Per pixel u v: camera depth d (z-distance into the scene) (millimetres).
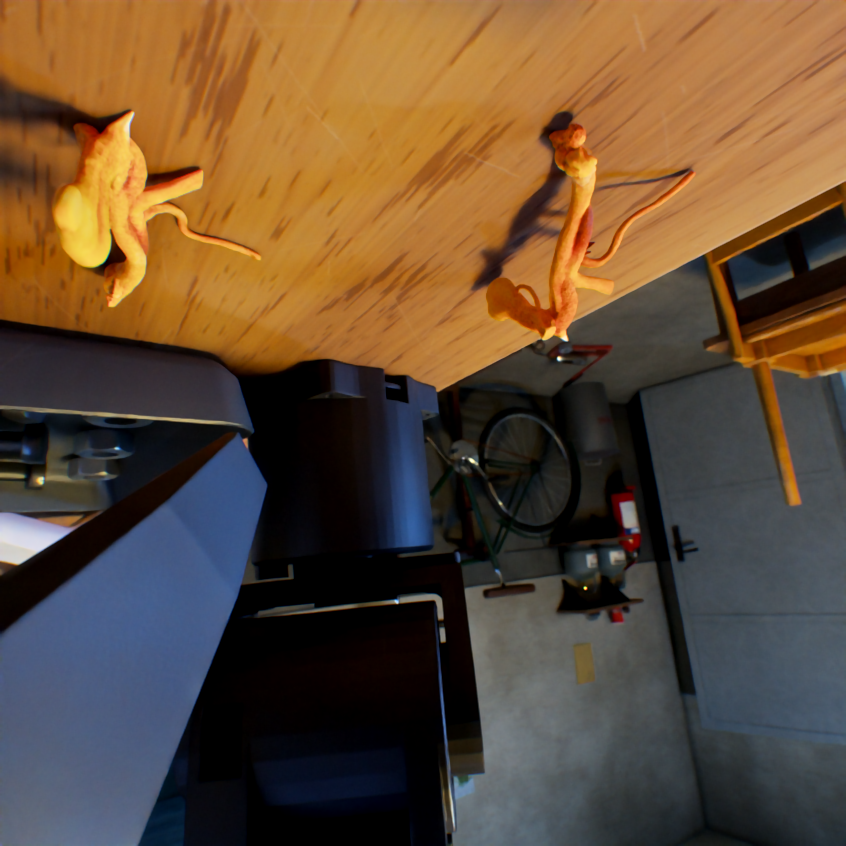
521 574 3195
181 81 72
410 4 65
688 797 3503
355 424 175
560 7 67
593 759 3164
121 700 59
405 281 129
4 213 93
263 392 197
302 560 167
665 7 68
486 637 2965
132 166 81
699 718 3593
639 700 3469
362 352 170
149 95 73
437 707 138
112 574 57
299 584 176
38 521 379
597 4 67
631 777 3286
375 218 104
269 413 180
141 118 77
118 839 60
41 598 51
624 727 3348
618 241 103
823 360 1588
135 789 61
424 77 75
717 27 72
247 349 159
